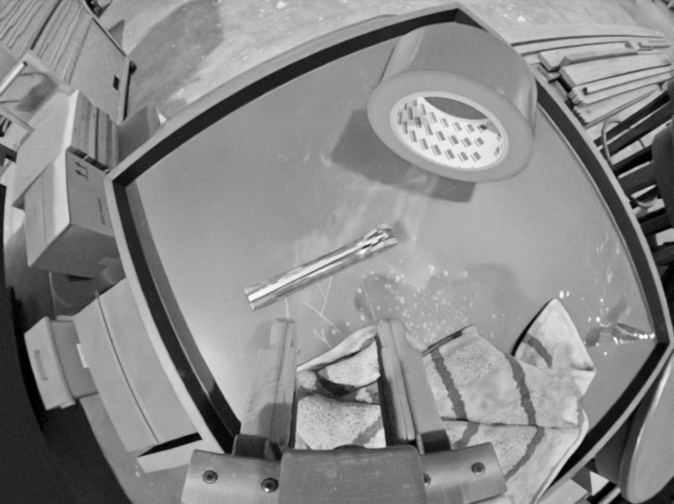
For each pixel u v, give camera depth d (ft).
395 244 0.695
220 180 0.829
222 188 0.823
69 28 2.155
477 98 0.448
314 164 0.817
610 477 0.724
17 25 1.246
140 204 0.839
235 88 0.802
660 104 1.662
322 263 0.665
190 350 0.741
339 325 0.731
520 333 0.689
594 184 0.747
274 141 0.840
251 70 1.006
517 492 0.432
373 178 0.797
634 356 0.619
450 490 0.193
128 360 2.399
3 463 0.894
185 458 2.293
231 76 3.937
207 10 4.436
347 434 0.527
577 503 2.210
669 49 3.923
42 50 1.713
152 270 0.793
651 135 3.320
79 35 2.427
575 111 3.019
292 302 0.749
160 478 2.861
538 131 0.796
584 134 0.703
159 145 0.803
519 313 0.700
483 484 0.192
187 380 0.676
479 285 0.724
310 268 0.666
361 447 0.194
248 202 0.809
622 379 0.611
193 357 0.737
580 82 2.914
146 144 0.792
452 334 0.698
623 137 2.132
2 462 0.889
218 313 0.756
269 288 0.669
